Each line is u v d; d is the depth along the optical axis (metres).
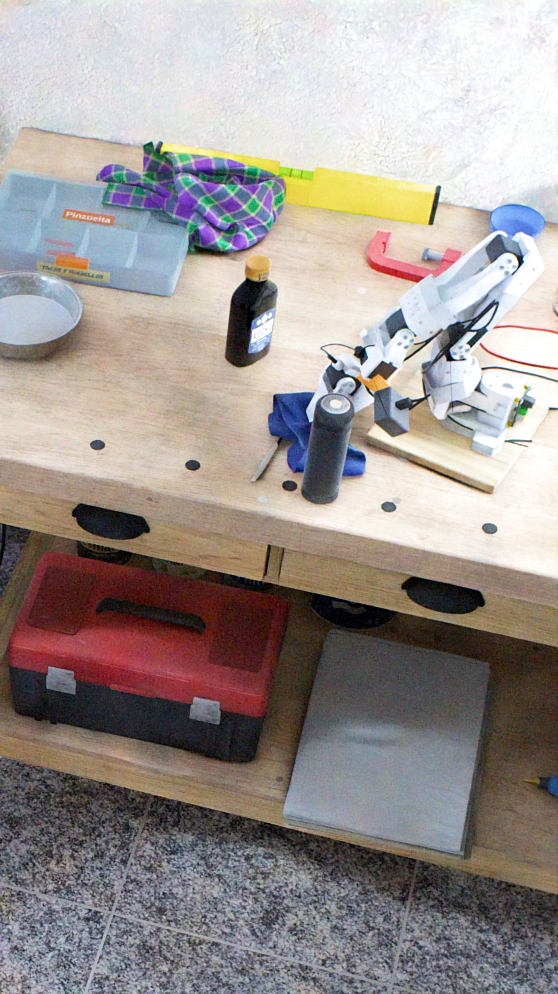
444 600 1.889
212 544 1.961
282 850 2.598
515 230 2.130
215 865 2.580
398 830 2.286
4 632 2.591
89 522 1.962
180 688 2.281
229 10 2.061
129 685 2.304
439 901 2.544
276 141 2.192
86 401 1.926
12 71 2.223
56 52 2.180
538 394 1.943
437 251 2.109
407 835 2.281
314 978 2.459
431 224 2.139
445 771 2.345
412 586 1.905
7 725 2.433
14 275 2.007
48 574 2.372
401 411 1.763
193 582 2.369
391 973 2.466
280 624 2.325
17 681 2.368
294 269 2.083
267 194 2.088
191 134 2.221
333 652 2.481
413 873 2.575
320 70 2.091
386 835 2.285
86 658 2.286
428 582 1.893
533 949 2.494
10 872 2.567
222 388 1.943
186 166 2.129
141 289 2.043
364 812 2.304
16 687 2.382
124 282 2.040
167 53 2.134
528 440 1.857
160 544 1.988
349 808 2.307
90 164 2.216
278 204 2.124
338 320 2.022
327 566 1.934
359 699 2.423
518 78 2.023
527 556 1.782
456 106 2.077
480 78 2.037
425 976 2.464
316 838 2.613
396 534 1.800
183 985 2.449
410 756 2.359
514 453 1.861
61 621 2.318
